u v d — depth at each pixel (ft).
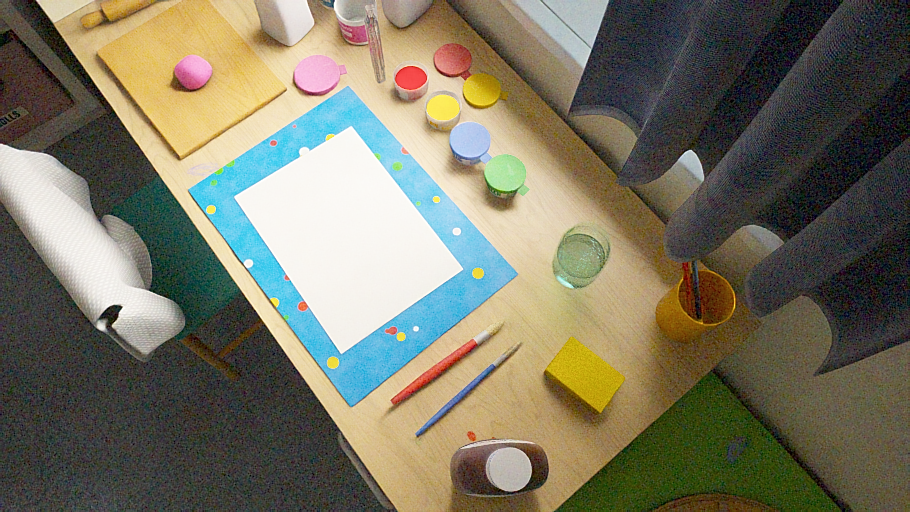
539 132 3.325
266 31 3.480
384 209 3.139
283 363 5.238
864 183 1.683
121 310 3.096
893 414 2.709
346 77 3.427
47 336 5.284
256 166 3.216
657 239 3.121
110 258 3.244
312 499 4.872
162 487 4.884
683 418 3.590
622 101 2.555
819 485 3.616
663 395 2.853
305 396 5.146
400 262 3.042
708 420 3.589
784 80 1.606
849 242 1.758
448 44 3.479
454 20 3.574
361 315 2.946
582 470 2.734
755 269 2.341
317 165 3.219
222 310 5.388
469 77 3.405
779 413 3.495
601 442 2.776
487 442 2.382
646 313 2.987
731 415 3.601
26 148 5.772
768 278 2.205
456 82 3.427
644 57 2.309
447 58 3.446
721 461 3.511
